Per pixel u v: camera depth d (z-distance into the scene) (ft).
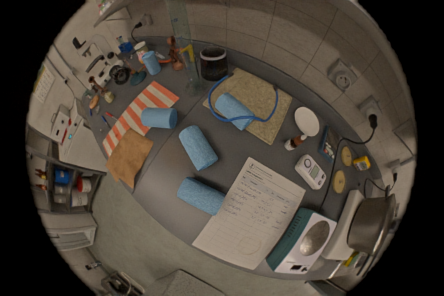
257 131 1.137
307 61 0.830
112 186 3.674
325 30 0.420
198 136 0.949
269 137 1.119
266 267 0.735
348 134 1.004
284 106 1.225
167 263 2.814
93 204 3.294
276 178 1.014
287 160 1.066
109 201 3.459
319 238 0.616
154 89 1.326
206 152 0.907
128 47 1.696
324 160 1.053
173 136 1.144
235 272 2.751
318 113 1.191
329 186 0.942
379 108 0.398
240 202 0.961
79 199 2.374
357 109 0.727
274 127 1.149
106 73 1.377
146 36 1.577
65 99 1.414
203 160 0.881
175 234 0.871
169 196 0.980
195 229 0.894
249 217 0.919
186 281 2.152
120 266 2.289
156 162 1.070
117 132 1.158
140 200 0.956
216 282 2.562
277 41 0.850
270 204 0.947
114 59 1.408
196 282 2.307
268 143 1.104
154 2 0.735
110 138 1.142
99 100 1.374
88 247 2.106
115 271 1.915
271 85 1.313
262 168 1.044
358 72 0.456
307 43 0.665
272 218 0.906
